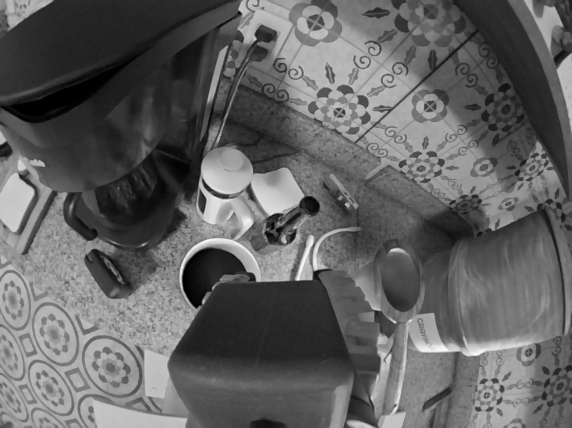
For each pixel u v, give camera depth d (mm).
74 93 72
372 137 509
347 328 70
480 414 301
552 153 220
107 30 70
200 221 384
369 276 229
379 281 207
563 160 164
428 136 459
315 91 434
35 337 444
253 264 276
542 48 75
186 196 391
